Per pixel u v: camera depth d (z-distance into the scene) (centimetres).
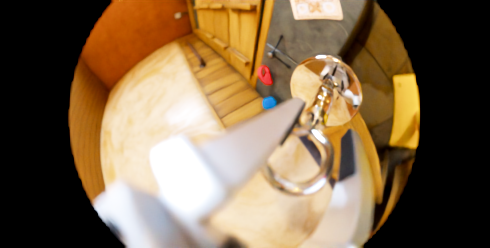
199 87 59.9
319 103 5.6
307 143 51.2
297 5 13.3
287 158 47.3
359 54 23.9
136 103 55.2
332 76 5.3
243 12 28.3
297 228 27.4
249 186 40.7
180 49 85.3
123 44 41.0
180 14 73.7
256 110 57.0
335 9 6.4
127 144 39.7
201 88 59.6
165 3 42.7
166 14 60.1
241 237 26.1
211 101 57.9
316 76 6.5
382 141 21.8
